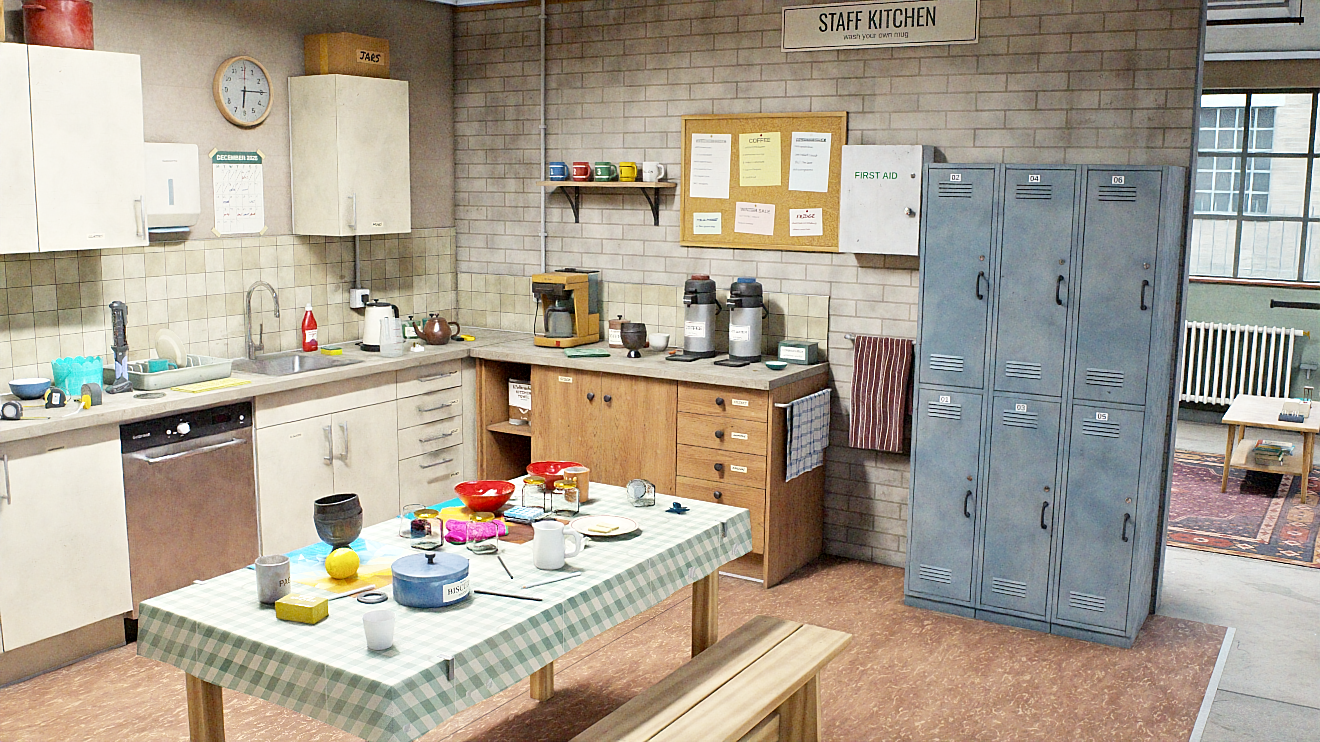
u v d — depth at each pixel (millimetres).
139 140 4351
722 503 5053
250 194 5215
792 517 5145
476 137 6248
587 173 5776
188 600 2679
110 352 4687
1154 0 4406
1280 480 6868
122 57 4254
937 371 4599
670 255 5705
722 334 5599
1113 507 4304
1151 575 4653
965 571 4644
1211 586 5035
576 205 5954
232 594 2724
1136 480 4247
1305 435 6322
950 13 4823
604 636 4452
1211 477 6937
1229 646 4361
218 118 5032
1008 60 4730
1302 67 7938
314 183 5322
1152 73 4446
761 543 4976
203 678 2553
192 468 4419
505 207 6205
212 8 4946
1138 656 4276
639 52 5647
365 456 5181
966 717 3785
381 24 5793
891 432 5131
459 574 2686
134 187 4353
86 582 4059
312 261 5555
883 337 5099
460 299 6444
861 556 5374
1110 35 4509
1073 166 4221
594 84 5807
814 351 5265
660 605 4786
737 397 4945
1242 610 4743
